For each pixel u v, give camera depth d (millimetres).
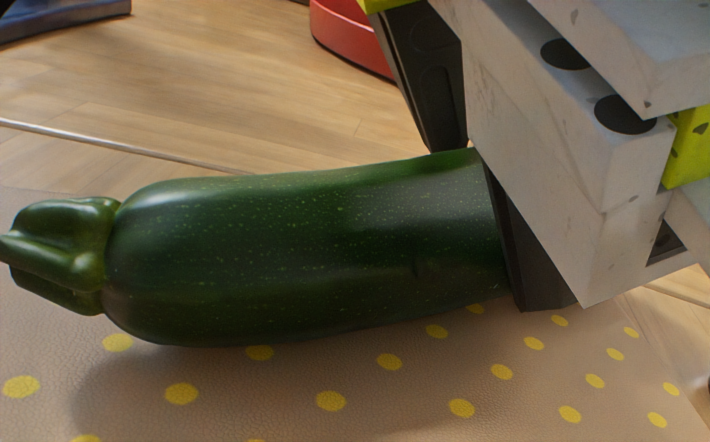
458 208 121
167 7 350
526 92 61
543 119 60
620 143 50
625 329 191
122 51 242
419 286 120
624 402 156
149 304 85
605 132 51
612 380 162
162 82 225
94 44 237
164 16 325
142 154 171
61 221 77
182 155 177
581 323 182
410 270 115
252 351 115
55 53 211
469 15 64
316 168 207
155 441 89
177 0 380
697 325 232
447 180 121
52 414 84
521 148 72
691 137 53
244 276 91
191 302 87
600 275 72
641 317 214
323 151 223
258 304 96
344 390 117
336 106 280
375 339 134
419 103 134
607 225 62
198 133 195
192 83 237
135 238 80
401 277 114
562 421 139
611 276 74
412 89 129
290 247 95
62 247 78
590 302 78
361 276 106
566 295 95
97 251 80
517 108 65
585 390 153
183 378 102
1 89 168
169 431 92
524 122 67
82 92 189
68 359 93
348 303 110
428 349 139
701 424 164
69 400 87
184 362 105
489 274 134
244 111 229
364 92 324
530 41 56
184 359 105
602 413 148
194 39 301
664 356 196
